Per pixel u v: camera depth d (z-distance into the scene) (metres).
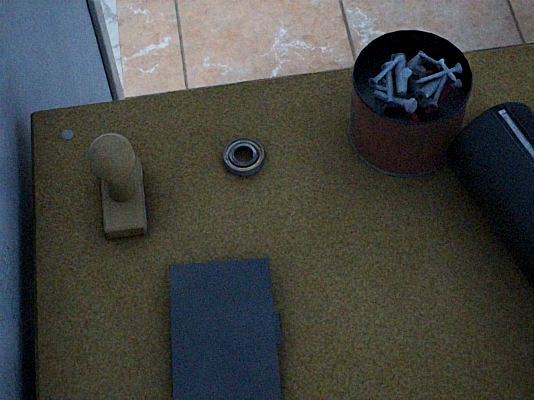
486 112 0.669
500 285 0.677
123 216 0.698
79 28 1.300
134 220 0.696
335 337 0.661
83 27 1.349
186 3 2.011
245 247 0.700
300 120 0.758
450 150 0.687
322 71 1.904
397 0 1.992
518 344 0.653
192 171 0.737
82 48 1.302
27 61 0.865
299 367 0.650
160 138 0.754
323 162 0.737
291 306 0.674
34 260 0.704
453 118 0.679
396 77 0.686
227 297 0.664
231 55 1.933
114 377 0.652
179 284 0.670
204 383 0.632
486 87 0.768
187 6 2.007
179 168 0.739
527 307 0.667
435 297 0.674
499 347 0.652
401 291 0.677
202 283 0.670
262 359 0.639
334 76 0.780
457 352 0.652
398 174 0.724
